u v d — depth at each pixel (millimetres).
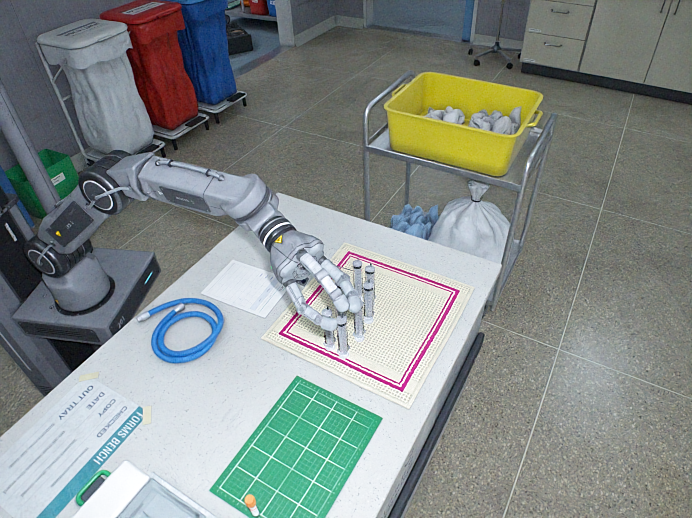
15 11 2594
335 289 711
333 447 962
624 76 3750
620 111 3605
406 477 1152
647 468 1618
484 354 2008
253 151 3329
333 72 4337
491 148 1596
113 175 877
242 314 1238
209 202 832
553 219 2656
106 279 1298
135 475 814
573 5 3632
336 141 3387
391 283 1297
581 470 1628
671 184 2871
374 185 2963
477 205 1966
